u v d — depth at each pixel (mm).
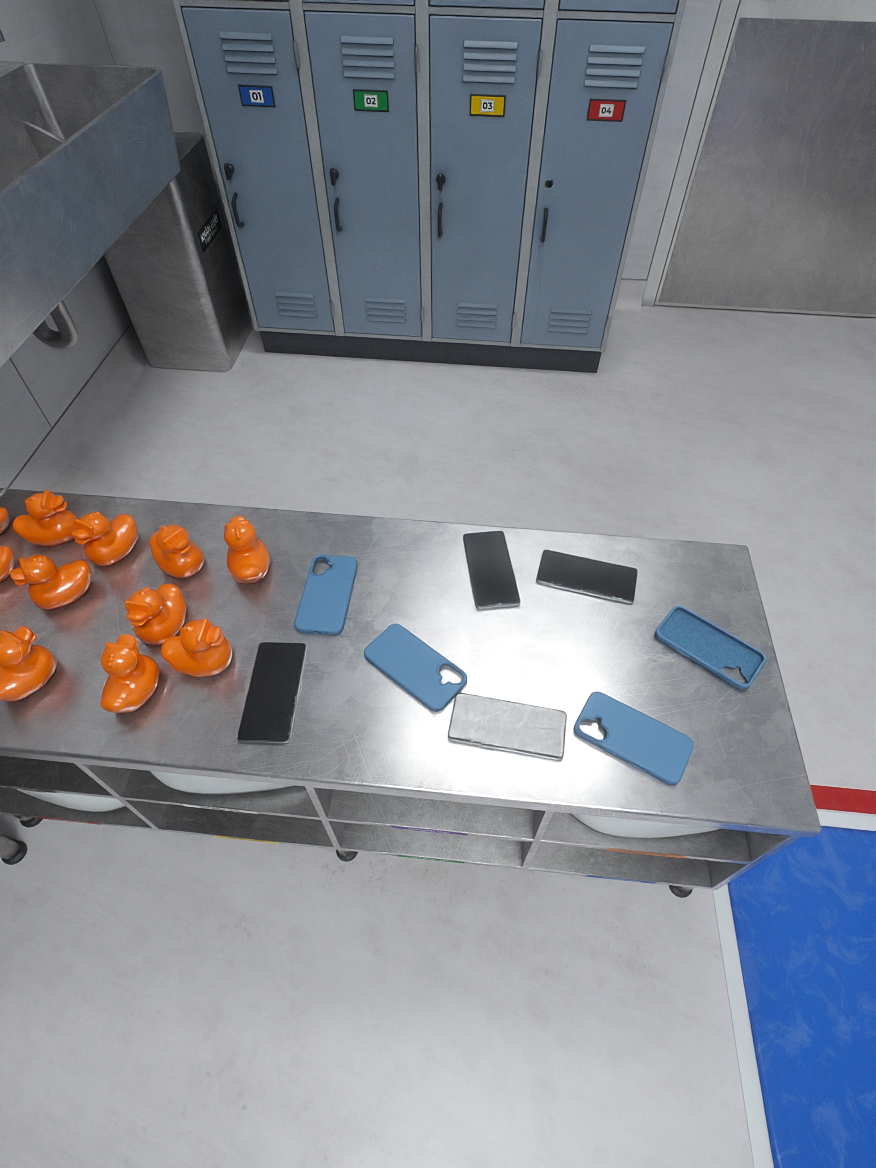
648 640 965
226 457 1915
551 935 1134
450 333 2098
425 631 972
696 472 1888
